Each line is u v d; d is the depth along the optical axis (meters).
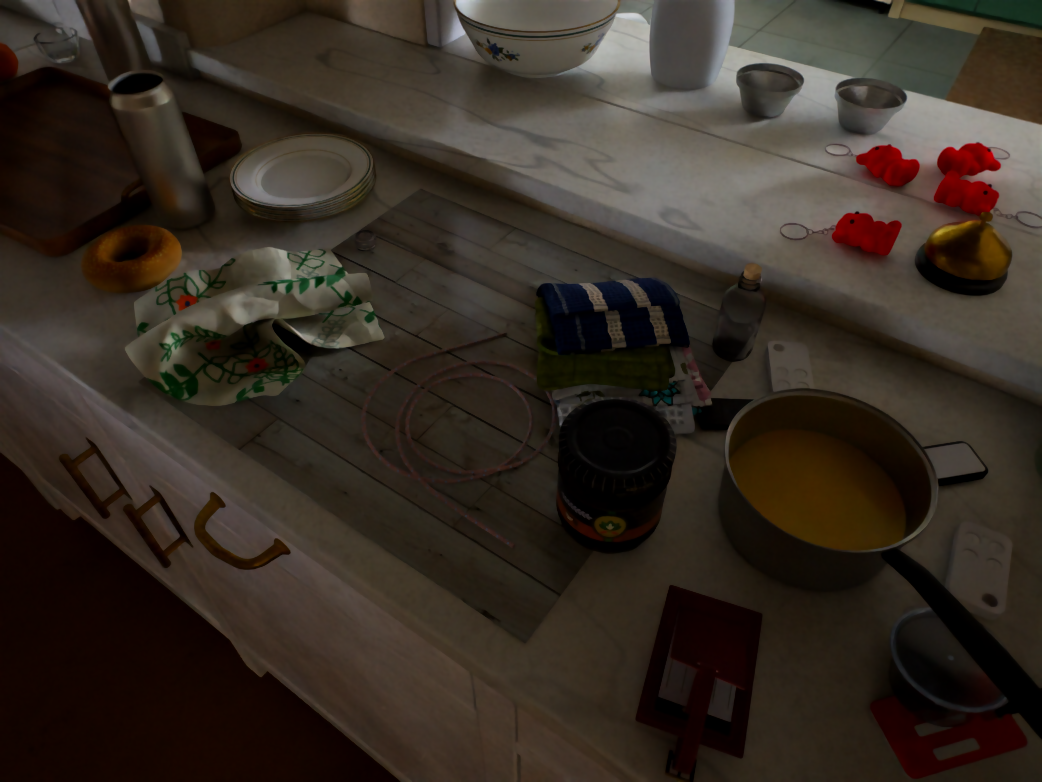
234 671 1.448
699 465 0.653
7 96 1.119
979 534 0.592
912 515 0.566
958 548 0.583
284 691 1.421
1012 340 0.686
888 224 0.767
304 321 0.777
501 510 0.619
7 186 0.953
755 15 3.655
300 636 0.979
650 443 0.540
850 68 3.249
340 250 0.863
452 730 0.803
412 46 1.133
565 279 0.825
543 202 0.894
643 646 0.542
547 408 0.696
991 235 0.715
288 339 0.761
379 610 0.674
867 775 0.482
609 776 0.580
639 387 0.674
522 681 0.525
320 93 1.029
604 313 0.710
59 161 0.994
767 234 0.800
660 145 0.929
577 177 0.879
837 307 0.747
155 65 1.200
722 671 0.476
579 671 0.529
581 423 0.553
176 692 1.421
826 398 0.611
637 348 0.696
